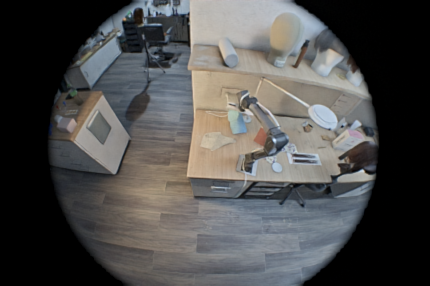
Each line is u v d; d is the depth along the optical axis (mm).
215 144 1105
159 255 1385
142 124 2285
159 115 2412
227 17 704
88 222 1462
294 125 1278
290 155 1100
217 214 1658
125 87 2765
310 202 1792
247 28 748
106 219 1513
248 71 700
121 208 1600
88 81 2553
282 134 635
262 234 1566
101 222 1488
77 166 1568
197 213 1649
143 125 2276
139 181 1795
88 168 1538
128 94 2655
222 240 1513
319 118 734
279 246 1501
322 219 1675
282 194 1834
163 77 3002
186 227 1560
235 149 1095
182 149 2091
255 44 823
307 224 1640
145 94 2677
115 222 1510
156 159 1977
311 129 1260
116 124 1694
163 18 3440
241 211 1693
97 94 1332
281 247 1496
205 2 642
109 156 1594
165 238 1481
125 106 2479
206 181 1189
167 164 1949
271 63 754
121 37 3791
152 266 1320
